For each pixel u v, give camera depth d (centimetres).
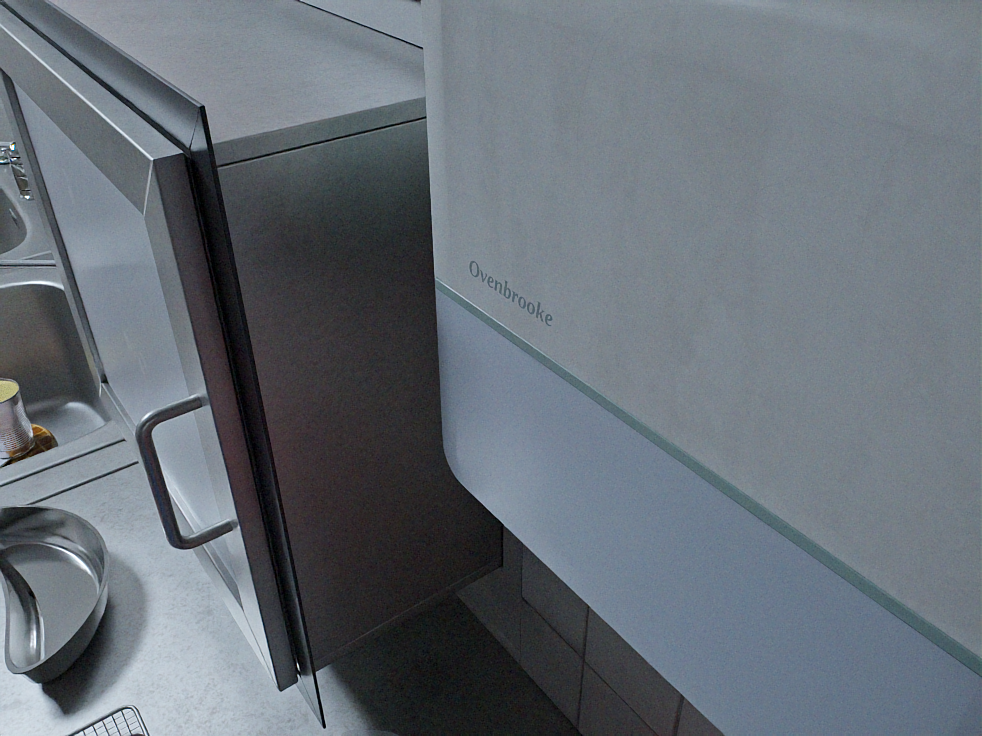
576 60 28.3
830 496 25.9
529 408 38.5
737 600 31.2
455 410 44.7
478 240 37.1
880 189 21.1
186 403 53.8
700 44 24.1
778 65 22.3
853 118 21.1
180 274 47.3
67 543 95.3
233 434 54.4
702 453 30.0
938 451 22.3
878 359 22.9
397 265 56.2
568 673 74.2
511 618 82.0
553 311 34.4
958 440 21.8
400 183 53.3
